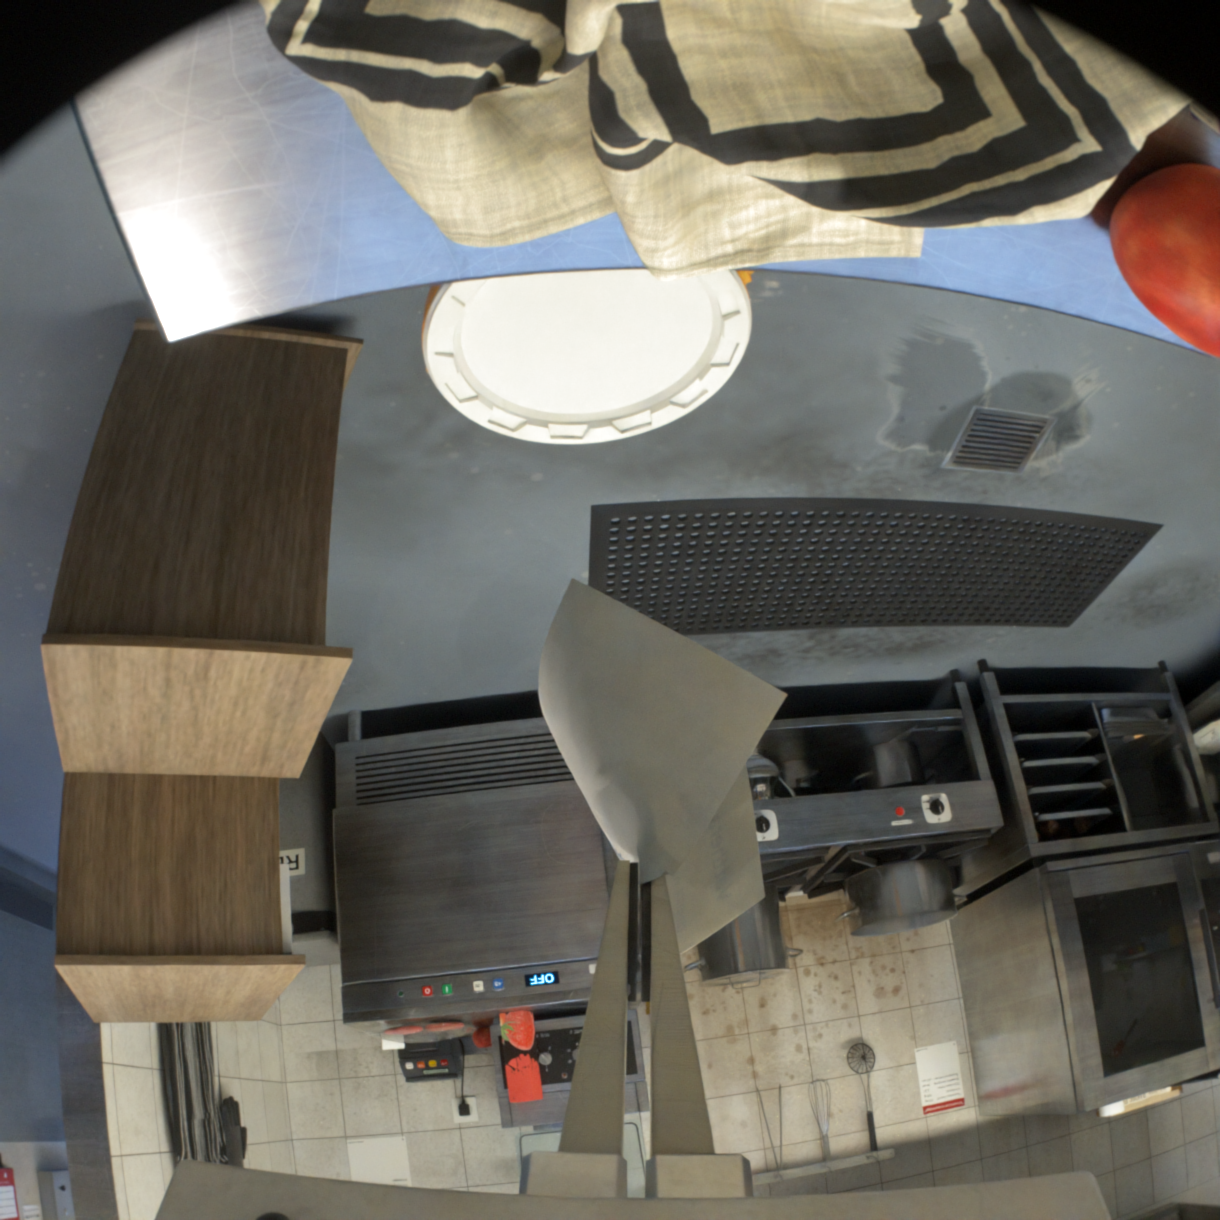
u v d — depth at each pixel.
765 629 2.280
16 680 1.817
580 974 2.194
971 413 1.451
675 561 1.931
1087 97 0.115
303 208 0.177
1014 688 2.846
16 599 1.509
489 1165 2.779
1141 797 3.271
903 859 2.675
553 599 2.027
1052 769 2.679
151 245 0.171
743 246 0.217
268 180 0.163
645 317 0.822
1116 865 2.386
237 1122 2.202
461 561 1.812
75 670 0.830
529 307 0.786
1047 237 0.204
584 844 2.276
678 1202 0.109
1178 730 2.626
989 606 2.234
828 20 0.128
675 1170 0.127
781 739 2.646
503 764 2.371
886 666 2.598
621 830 0.213
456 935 2.198
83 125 0.117
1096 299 0.230
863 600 2.186
